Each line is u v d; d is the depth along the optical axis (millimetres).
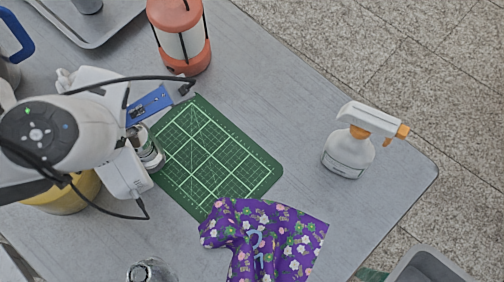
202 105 956
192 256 864
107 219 886
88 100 632
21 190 556
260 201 889
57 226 882
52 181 533
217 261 862
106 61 991
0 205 560
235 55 997
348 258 864
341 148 820
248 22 1022
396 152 929
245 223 877
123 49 1000
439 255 1045
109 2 1035
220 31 1015
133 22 1021
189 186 902
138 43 1005
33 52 929
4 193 551
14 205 895
